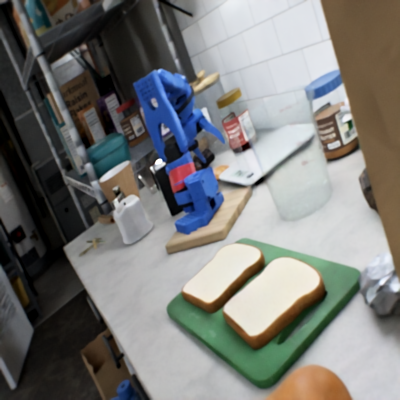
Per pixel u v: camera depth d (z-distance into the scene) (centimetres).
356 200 68.1
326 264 56.6
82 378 280.8
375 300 44.2
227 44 127.9
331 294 51.3
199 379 53.0
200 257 80.6
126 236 106.5
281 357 47.1
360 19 26.9
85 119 179.5
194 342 59.8
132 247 104.7
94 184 144.6
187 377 54.5
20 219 516.9
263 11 107.5
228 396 48.2
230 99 116.7
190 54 151.1
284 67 109.3
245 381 48.7
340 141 82.4
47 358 331.3
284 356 47.0
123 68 225.6
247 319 53.2
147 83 87.4
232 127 118.4
